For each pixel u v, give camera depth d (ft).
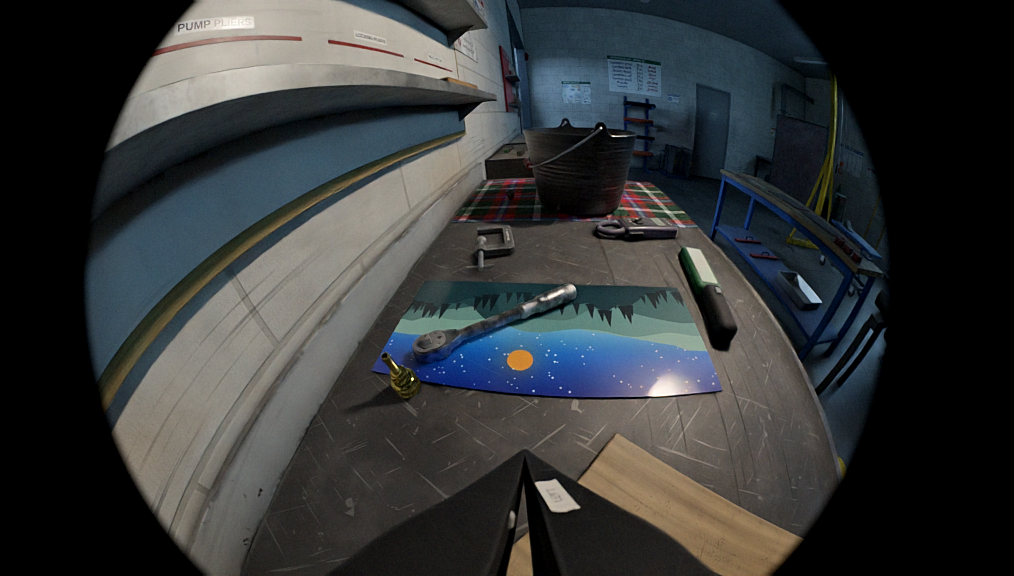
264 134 0.592
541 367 1.033
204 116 0.212
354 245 1.267
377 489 0.671
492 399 0.950
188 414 0.377
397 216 1.663
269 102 0.358
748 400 0.671
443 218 2.312
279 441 0.690
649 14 9.110
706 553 0.290
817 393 2.088
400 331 1.297
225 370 0.557
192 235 0.408
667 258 1.567
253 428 0.591
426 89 0.942
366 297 1.314
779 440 0.472
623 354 1.016
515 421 0.864
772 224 8.076
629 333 1.102
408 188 1.771
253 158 0.575
